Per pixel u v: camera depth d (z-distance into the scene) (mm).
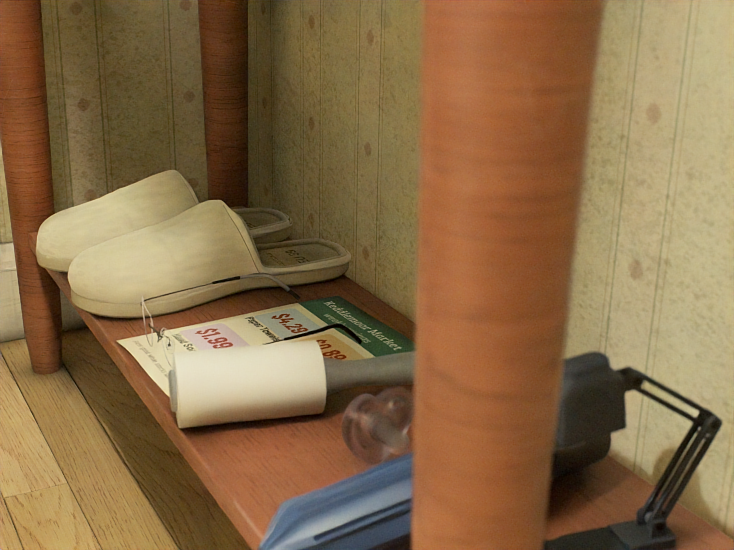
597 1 325
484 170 333
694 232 681
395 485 579
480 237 341
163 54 1263
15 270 1245
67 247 991
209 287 938
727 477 688
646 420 749
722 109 645
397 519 570
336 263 996
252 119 1310
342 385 742
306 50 1145
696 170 671
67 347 1256
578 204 353
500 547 384
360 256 1106
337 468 680
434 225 351
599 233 763
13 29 1043
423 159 351
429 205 351
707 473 703
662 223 705
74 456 1019
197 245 925
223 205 953
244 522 628
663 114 689
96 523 914
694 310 691
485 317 351
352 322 906
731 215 651
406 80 969
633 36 703
